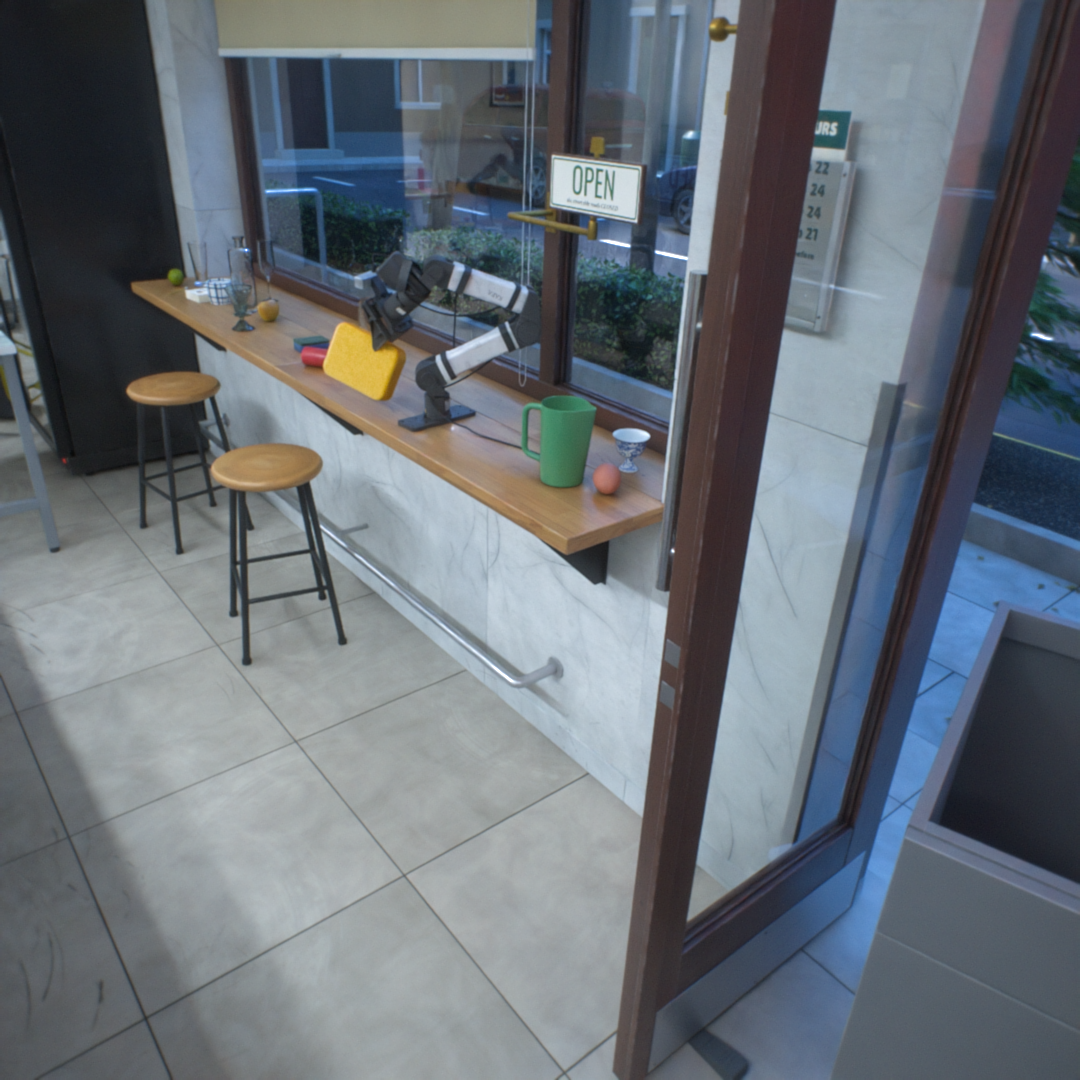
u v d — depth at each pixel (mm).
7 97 3116
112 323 3614
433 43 2258
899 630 1534
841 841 1729
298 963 1766
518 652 2417
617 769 2193
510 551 2313
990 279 1259
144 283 3446
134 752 2291
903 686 1612
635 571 1935
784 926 1710
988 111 1205
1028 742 1500
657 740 1219
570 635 2198
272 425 3414
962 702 1192
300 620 2872
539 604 2271
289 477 2463
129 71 3317
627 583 1967
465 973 1760
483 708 2505
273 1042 1620
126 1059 1582
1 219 3267
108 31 3228
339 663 2670
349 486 3001
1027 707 1479
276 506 3597
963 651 2855
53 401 3587
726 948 1579
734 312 900
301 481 2479
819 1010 1717
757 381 991
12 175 3216
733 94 853
